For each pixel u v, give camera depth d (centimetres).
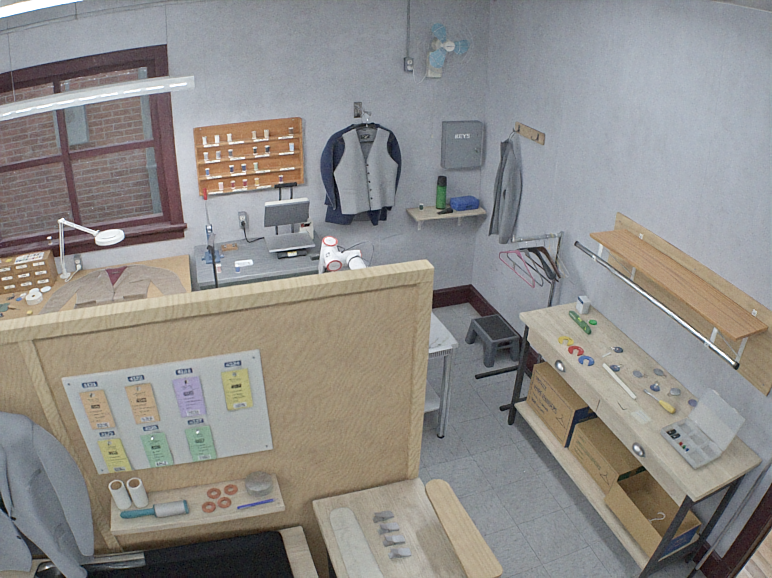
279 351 171.4
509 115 396.1
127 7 308.0
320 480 203.2
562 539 282.2
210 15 336.1
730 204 222.2
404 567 176.4
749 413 222.3
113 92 282.7
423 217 432.5
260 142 387.9
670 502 263.3
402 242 462.1
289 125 388.5
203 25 337.9
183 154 375.5
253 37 352.3
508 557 274.2
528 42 353.1
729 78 206.1
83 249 380.6
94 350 151.9
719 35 204.2
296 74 373.7
